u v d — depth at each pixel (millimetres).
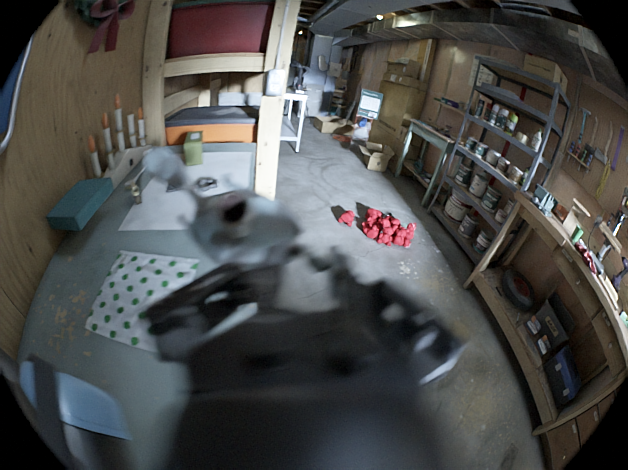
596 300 440
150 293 290
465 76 1913
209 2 490
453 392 919
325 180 2598
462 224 1957
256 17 609
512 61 1187
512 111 1429
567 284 980
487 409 786
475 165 2081
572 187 938
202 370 55
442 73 2271
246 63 705
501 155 1697
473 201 1753
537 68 774
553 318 871
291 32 628
